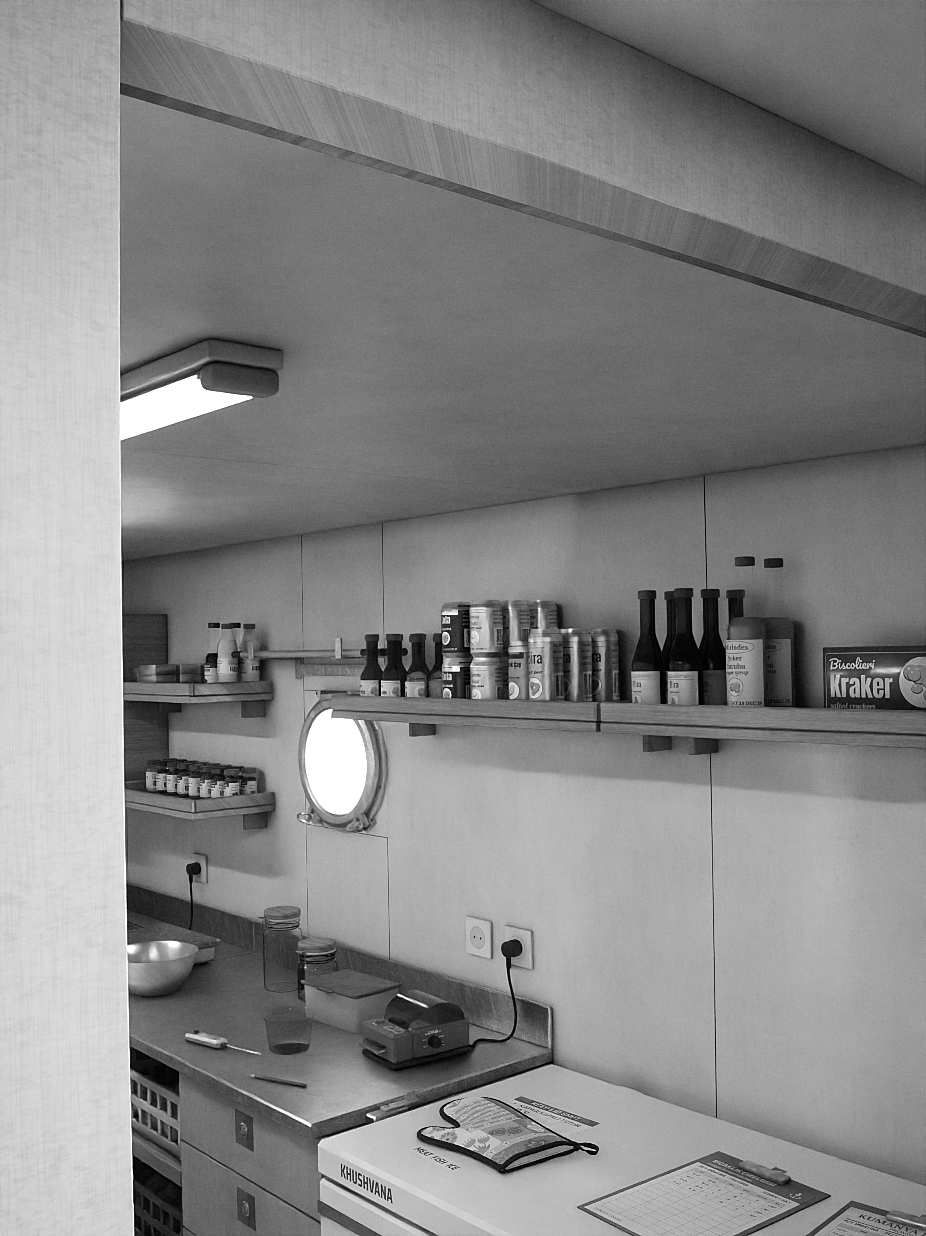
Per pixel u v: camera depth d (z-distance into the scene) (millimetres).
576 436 1858
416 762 2961
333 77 515
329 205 872
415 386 1484
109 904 439
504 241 958
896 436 1899
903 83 689
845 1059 2082
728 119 698
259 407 1592
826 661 1942
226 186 831
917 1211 1822
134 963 2988
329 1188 2131
